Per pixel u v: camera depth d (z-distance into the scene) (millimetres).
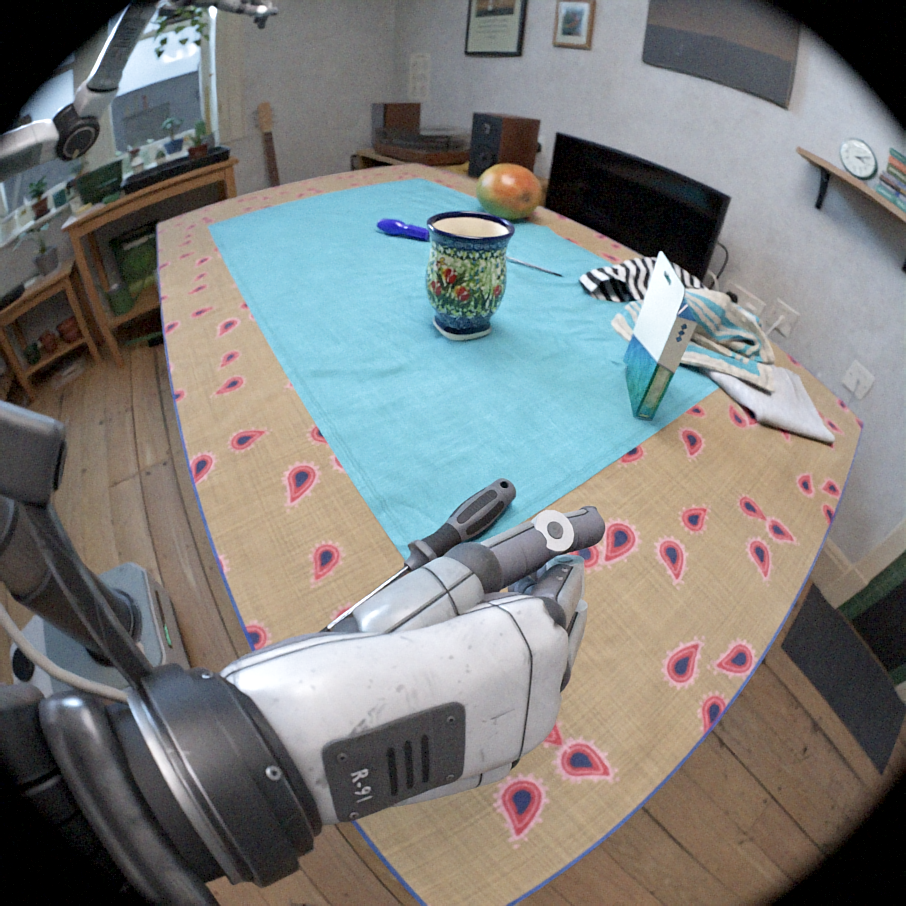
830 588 1034
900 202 409
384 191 893
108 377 1584
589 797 190
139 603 752
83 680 58
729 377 452
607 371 453
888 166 387
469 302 422
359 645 101
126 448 1315
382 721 88
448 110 1642
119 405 1463
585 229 796
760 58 537
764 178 791
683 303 339
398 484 337
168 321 490
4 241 1019
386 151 1493
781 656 944
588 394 426
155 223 1542
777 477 370
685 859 575
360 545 300
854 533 937
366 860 611
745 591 285
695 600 281
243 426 368
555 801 189
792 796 626
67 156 373
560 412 405
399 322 490
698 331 494
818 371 919
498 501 307
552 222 802
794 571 295
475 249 380
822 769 655
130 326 1881
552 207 1315
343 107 1811
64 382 1537
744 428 416
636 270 601
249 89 1431
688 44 675
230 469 335
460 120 1624
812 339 900
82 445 1302
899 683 748
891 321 645
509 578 141
